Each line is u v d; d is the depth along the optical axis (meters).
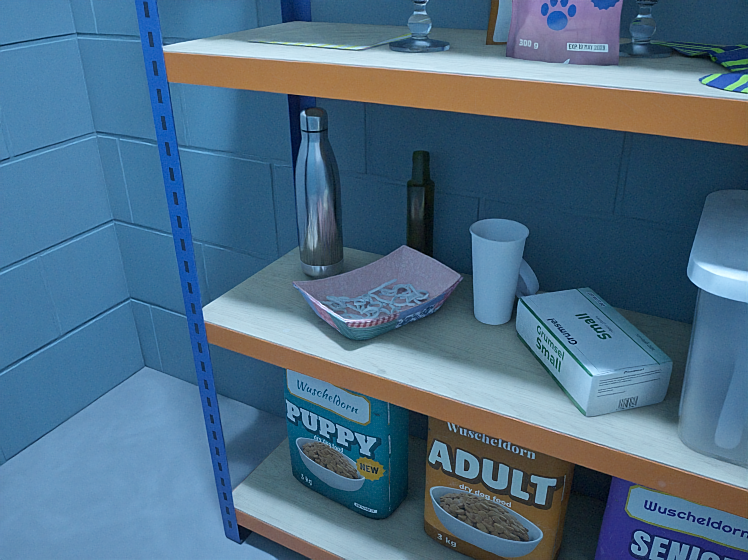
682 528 0.914
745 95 0.586
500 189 1.118
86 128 1.535
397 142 1.177
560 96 0.653
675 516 0.911
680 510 0.904
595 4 0.694
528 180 1.087
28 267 1.478
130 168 1.557
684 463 0.767
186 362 1.767
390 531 1.217
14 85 1.357
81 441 1.596
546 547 1.065
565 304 0.974
